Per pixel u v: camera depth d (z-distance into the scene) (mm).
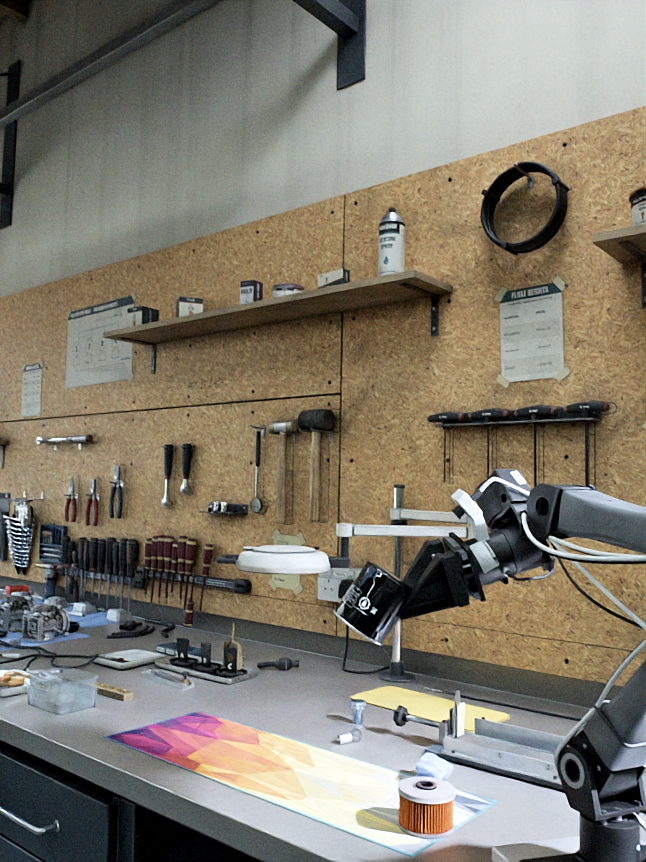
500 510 1008
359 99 2107
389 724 1438
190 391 2431
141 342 2525
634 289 1552
